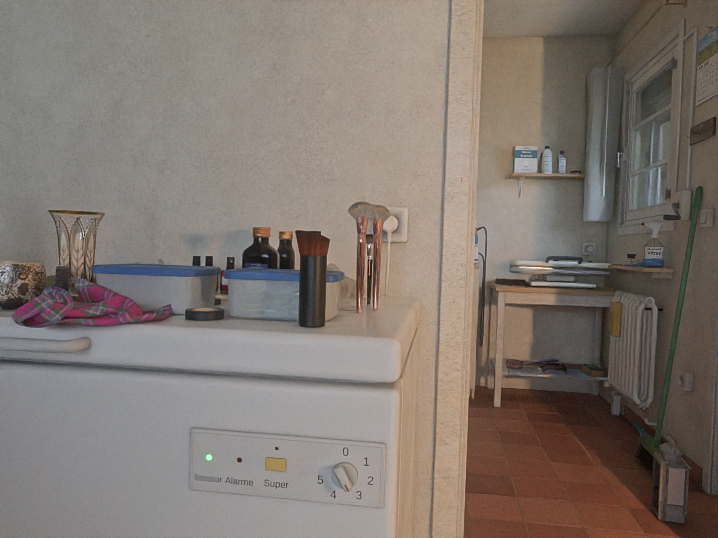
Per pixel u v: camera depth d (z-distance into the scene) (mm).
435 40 1302
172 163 1404
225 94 1379
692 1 2599
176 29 1392
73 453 722
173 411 701
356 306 914
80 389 718
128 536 715
